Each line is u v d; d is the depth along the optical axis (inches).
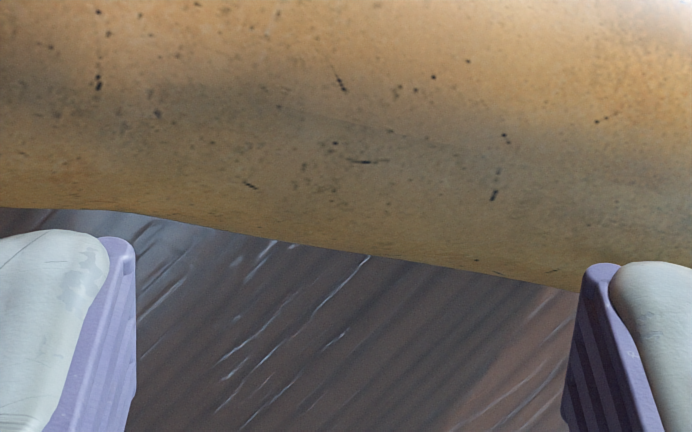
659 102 6.50
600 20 6.42
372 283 8.50
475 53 6.23
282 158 6.26
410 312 8.59
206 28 5.87
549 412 8.93
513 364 8.80
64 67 5.69
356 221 6.61
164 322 8.33
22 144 5.87
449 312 8.63
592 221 6.72
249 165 6.26
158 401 8.46
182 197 6.42
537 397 8.89
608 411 4.42
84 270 4.58
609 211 6.68
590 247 6.85
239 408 8.56
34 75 5.66
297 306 8.45
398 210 6.56
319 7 6.00
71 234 4.77
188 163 6.21
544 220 6.69
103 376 4.31
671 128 6.53
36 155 5.95
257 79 6.02
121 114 5.92
